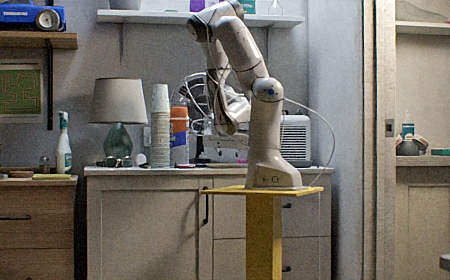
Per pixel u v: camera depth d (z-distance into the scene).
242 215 2.881
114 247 2.795
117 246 2.797
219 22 2.518
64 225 2.781
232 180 2.874
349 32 2.840
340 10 2.940
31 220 2.757
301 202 2.927
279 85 2.444
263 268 2.502
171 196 2.836
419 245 2.935
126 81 2.953
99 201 2.776
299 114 3.178
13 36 2.809
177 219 2.841
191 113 3.058
